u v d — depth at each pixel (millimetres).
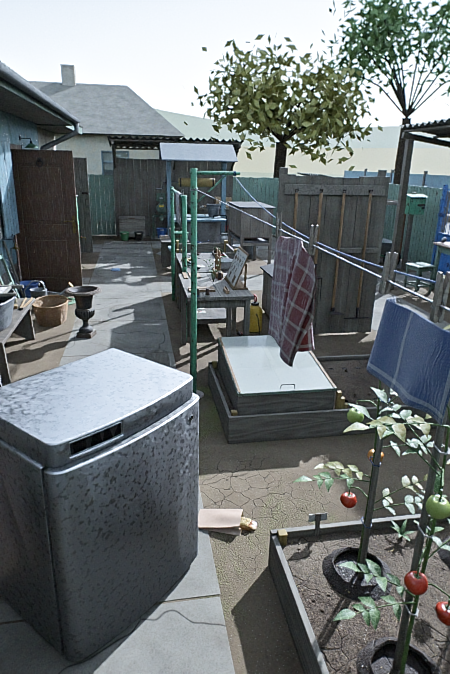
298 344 1312
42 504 1678
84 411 1804
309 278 1233
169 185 9868
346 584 2054
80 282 7138
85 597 1810
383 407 1843
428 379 725
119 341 5311
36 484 1667
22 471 1707
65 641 1850
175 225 10030
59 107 6467
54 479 1607
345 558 2223
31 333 5288
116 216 12419
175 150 9457
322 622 1914
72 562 1729
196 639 2018
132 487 1847
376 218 5312
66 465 1642
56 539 1689
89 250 10260
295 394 3471
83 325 5398
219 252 4830
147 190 12345
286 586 2090
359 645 1826
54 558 1727
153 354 4977
